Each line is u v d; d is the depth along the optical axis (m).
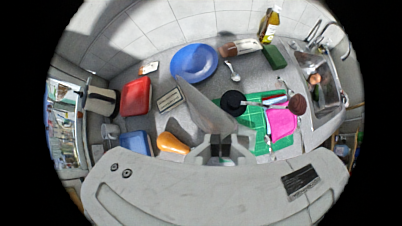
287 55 0.319
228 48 0.308
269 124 0.273
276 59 0.292
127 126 0.388
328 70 0.266
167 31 0.313
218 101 0.335
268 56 0.312
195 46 0.377
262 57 0.337
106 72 0.394
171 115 0.358
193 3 0.206
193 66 0.369
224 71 0.352
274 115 0.266
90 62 0.244
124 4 0.113
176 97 0.344
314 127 0.248
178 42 0.393
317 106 0.390
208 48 0.363
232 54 0.324
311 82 0.395
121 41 0.263
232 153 0.080
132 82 0.343
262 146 0.288
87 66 0.248
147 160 0.054
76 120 0.210
